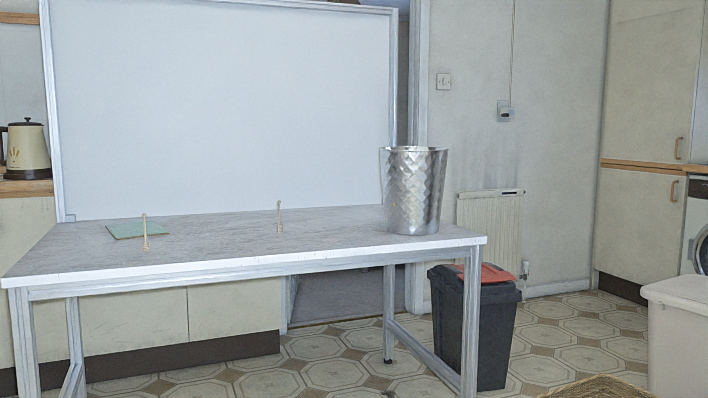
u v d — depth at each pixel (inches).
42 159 81.64
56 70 73.84
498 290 83.79
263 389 87.79
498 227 124.18
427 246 64.65
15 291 50.19
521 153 126.50
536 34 123.28
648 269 123.18
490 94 121.02
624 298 132.85
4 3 85.29
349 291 138.37
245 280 94.51
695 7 109.41
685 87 112.36
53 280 50.75
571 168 132.72
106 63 75.87
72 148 75.90
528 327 114.37
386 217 69.78
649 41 119.85
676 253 116.30
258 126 84.66
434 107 116.26
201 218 79.46
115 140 77.70
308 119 87.35
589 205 136.61
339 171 90.52
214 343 96.48
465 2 115.40
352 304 128.57
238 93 82.85
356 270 157.81
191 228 72.08
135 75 77.40
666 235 118.36
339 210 86.77
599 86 132.28
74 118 75.45
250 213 83.82
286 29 84.03
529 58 123.51
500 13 118.98
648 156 121.63
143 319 89.05
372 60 89.76
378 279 148.89
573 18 126.47
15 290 50.21
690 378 72.06
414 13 113.22
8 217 79.79
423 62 113.20
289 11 83.80
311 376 92.28
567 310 124.68
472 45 117.53
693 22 109.98
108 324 87.14
